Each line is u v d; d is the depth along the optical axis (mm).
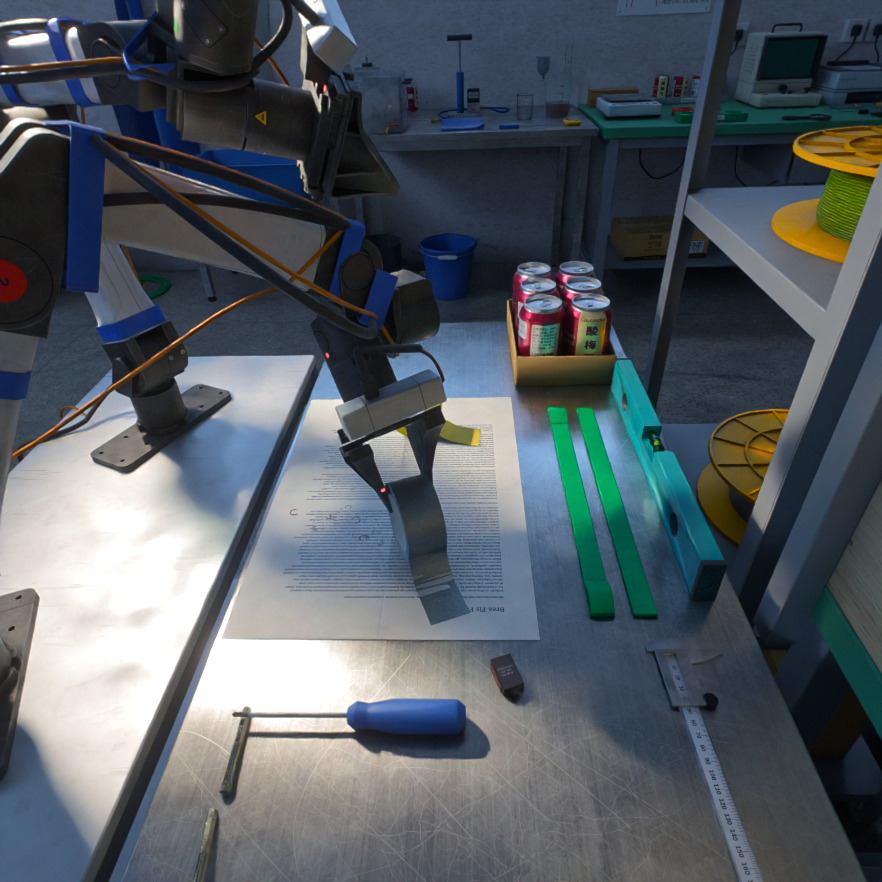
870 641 469
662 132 2408
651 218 3045
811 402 578
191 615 583
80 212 370
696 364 2456
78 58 507
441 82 2947
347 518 689
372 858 414
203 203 416
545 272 966
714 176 3164
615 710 494
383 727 473
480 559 631
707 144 890
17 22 527
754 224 775
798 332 2655
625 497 703
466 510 693
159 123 2961
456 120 2536
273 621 576
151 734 495
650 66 2883
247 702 510
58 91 558
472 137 2438
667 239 2878
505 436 808
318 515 694
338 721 494
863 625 477
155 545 662
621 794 442
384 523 680
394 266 3014
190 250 442
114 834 446
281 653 548
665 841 416
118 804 449
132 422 863
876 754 1143
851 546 491
